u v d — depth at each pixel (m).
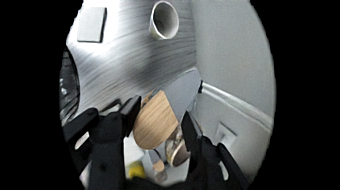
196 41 0.223
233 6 0.079
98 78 0.111
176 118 0.082
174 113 0.080
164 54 0.176
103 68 0.112
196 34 0.211
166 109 0.074
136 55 0.143
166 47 0.173
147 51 0.153
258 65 0.077
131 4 0.100
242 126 0.145
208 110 0.280
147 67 0.164
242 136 0.147
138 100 0.071
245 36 0.086
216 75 0.199
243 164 0.141
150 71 0.171
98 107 0.123
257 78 0.086
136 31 0.126
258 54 0.071
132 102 0.062
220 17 0.120
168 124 0.076
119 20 0.101
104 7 0.069
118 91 0.143
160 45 0.164
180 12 0.159
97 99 0.118
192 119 0.074
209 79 0.231
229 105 0.132
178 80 0.080
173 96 0.078
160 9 0.106
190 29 0.192
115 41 0.111
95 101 0.116
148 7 0.119
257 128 0.097
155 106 0.068
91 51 0.088
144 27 0.132
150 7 0.121
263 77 0.071
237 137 0.166
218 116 0.235
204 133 0.351
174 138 0.161
